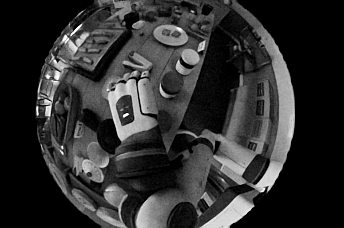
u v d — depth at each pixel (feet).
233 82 4.346
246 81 3.809
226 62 4.203
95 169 0.695
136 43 1.072
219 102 4.090
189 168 0.306
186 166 0.321
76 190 0.498
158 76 1.100
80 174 0.832
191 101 3.858
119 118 0.338
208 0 1.789
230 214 0.227
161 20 1.152
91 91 0.960
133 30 1.070
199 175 0.277
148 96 0.345
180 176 0.273
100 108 0.978
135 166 0.187
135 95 0.346
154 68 1.097
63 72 0.749
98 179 0.691
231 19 2.924
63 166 0.731
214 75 4.123
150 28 1.113
